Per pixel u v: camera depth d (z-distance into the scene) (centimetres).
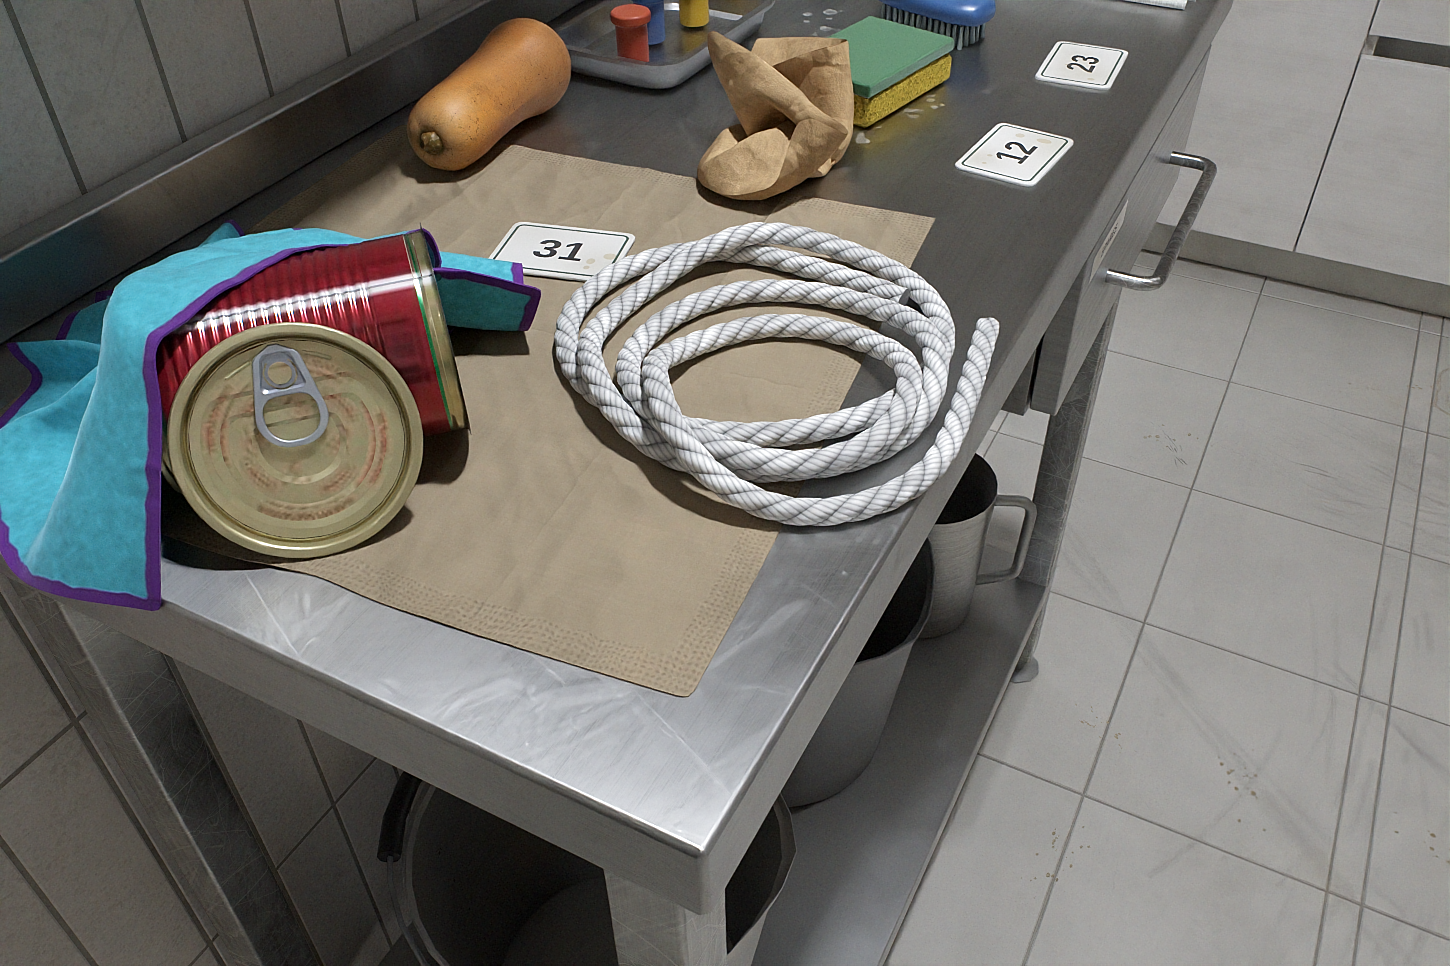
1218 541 168.9
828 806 117.5
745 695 41.2
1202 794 137.6
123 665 64.4
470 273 53.5
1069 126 74.5
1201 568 165.0
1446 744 142.3
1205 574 164.1
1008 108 76.6
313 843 97.7
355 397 45.6
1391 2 180.4
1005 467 181.7
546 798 39.2
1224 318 211.2
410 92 77.8
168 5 63.0
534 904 108.7
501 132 71.0
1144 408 192.1
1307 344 204.9
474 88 69.0
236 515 45.5
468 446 51.5
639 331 55.7
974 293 60.2
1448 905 126.9
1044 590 139.1
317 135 71.8
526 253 63.1
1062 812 136.1
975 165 70.3
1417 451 183.1
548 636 43.2
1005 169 69.9
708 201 67.7
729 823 37.9
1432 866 130.3
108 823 76.7
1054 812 136.1
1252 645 154.4
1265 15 189.6
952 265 62.3
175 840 74.9
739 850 39.9
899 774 120.2
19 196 58.9
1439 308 210.1
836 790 117.7
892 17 87.3
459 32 80.3
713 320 58.5
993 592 138.9
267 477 45.5
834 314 58.8
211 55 66.3
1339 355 202.3
